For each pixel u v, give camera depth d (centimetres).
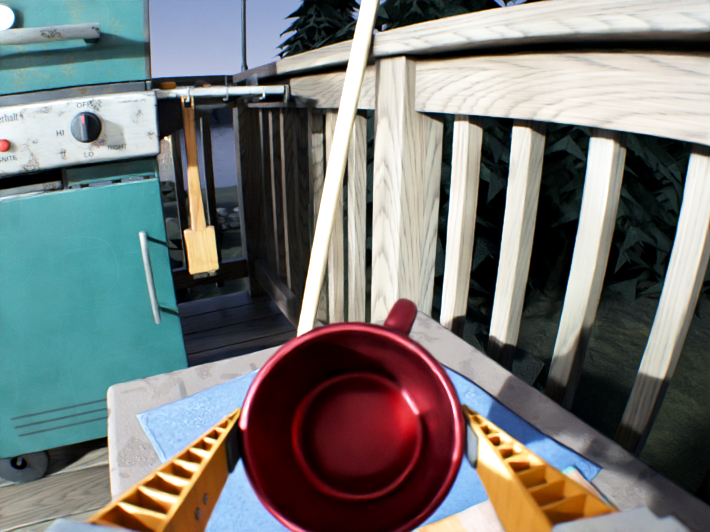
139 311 87.1
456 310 76.0
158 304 88.9
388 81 69.7
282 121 136.8
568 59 42.9
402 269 78.4
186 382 45.8
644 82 35.9
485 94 55.0
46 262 74.2
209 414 40.9
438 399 17.8
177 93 81.8
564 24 37.6
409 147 70.9
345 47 76.3
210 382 46.1
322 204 73.3
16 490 81.9
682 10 27.3
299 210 136.0
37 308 75.5
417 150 71.9
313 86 102.4
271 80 140.0
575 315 52.8
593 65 40.4
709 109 30.9
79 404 85.4
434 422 19.8
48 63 65.1
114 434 37.1
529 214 59.0
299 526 14.7
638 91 36.7
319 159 120.6
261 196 178.5
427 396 19.9
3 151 60.9
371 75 78.7
